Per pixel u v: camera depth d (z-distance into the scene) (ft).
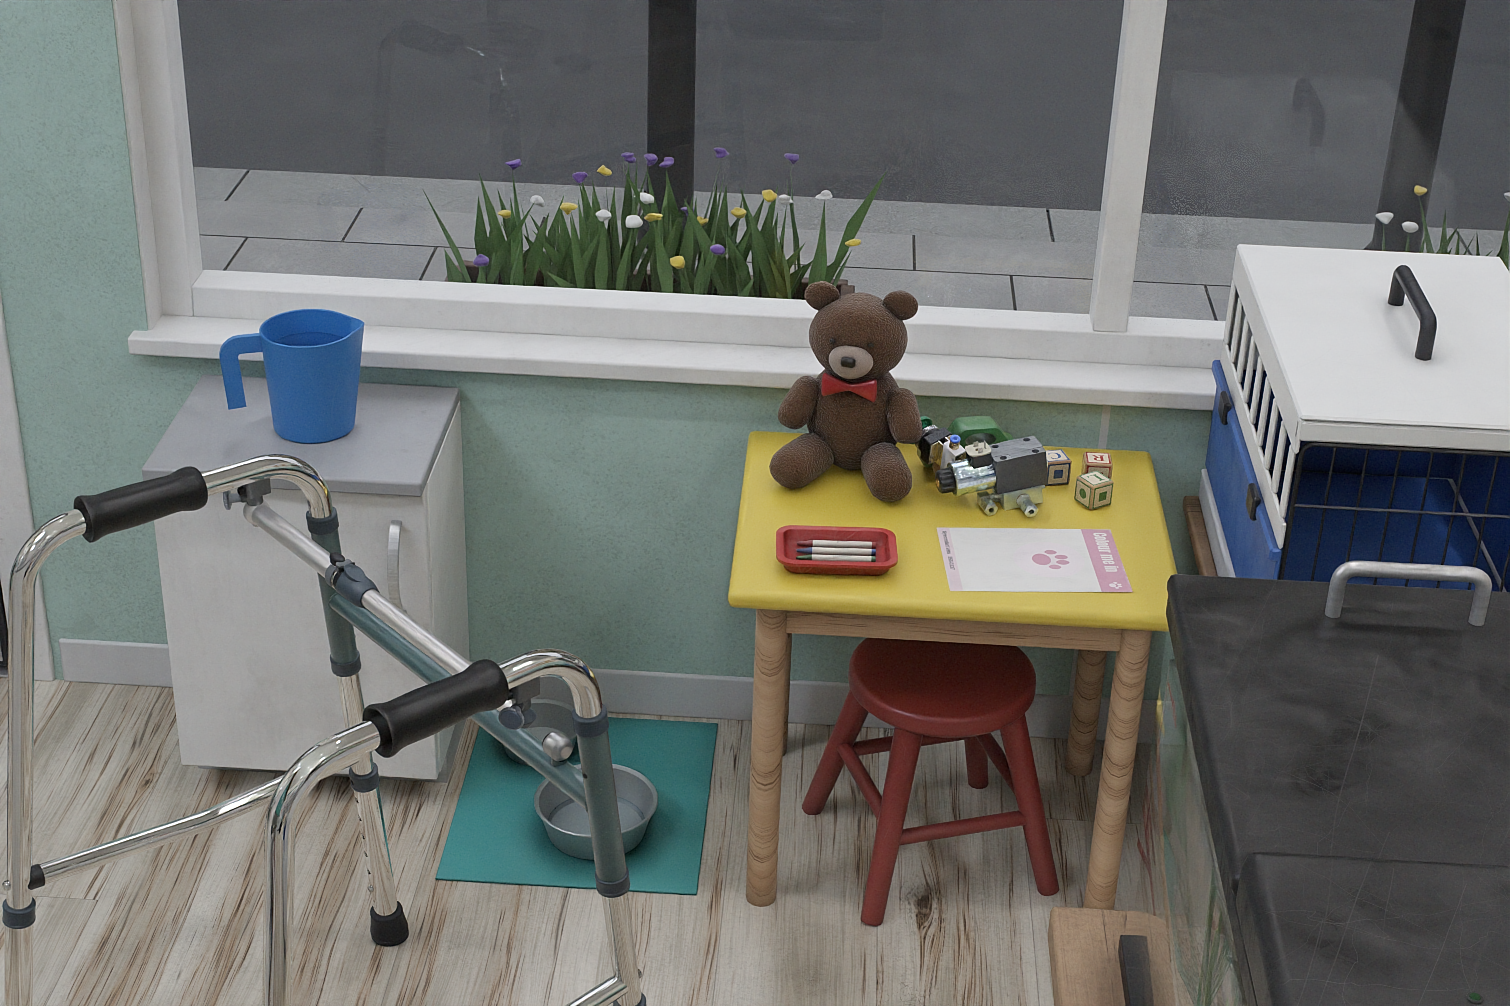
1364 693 4.312
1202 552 9.004
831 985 8.600
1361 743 4.159
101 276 9.323
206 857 9.184
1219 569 8.734
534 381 9.441
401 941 8.733
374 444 8.947
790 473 8.808
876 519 8.724
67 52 8.862
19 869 7.446
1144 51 8.802
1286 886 3.643
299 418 8.865
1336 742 4.160
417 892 9.024
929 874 9.230
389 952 8.693
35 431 9.697
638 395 9.444
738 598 8.200
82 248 9.267
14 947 7.579
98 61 8.872
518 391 9.468
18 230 9.244
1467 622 4.560
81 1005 8.372
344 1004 8.421
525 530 9.793
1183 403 9.229
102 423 9.658
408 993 8.487
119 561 9.991
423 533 8.849
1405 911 3.595
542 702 10.027
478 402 9.504
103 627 10.166
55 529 6.968
